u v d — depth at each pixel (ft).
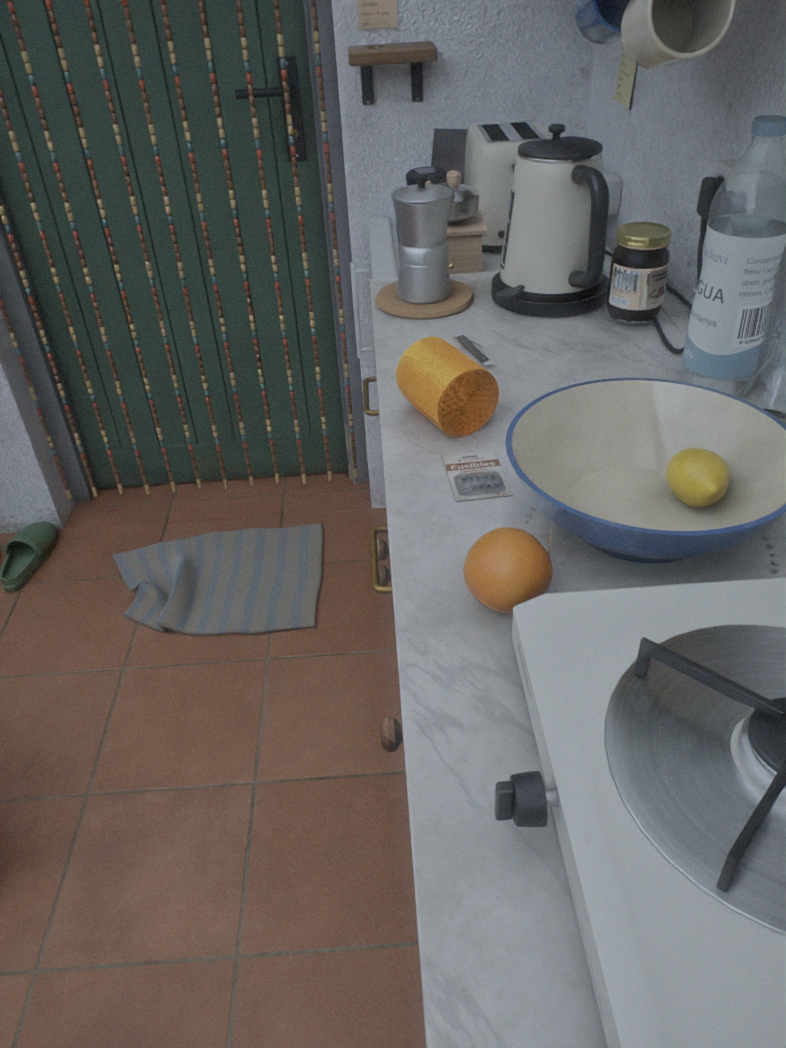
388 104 5.471
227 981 4.210
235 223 5.984
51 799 5.149
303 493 7.757
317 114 5.941
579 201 3.655
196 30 5.676
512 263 3.904
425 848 1.722
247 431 7.644
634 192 4.732
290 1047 3.950
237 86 5.898
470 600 2.334
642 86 4.476
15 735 5.575
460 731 1.963
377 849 4.764
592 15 2.960
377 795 5.056
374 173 5.731
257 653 6.089
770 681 1.803
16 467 7.054
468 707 2.021
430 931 1.582
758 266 2.861
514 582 2.133
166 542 7.188
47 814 5.062
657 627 1.958
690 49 2.573
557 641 1.939
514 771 1.865
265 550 7.036
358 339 6.232
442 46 5.278
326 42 5.597
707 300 3.009
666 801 1.575
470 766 1.882
